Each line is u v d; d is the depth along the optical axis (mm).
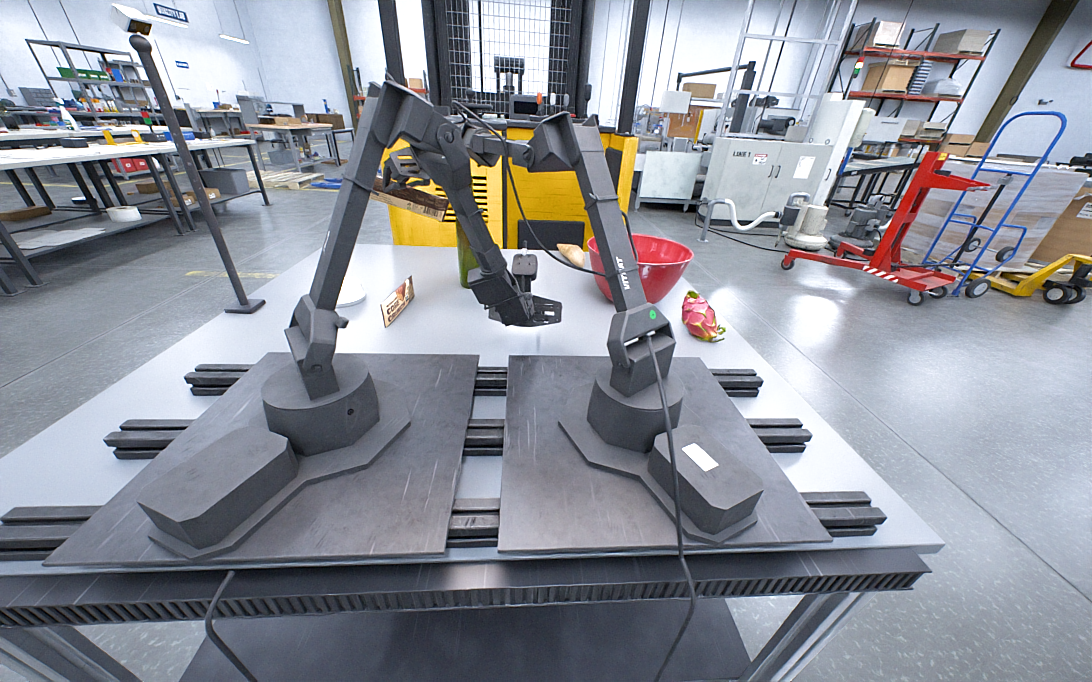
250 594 392
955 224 4102
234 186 4773
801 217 4651
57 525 400
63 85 7826
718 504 397
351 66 13898
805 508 462
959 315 3259
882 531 493
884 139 8163
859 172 6599
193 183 763
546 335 885
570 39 2090
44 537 388
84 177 6189
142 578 400
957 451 1821
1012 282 4133
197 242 3783
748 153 5171
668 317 1003
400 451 503
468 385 633
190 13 10759
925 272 3661
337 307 943
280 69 13850
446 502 442
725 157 5206
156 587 393
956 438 1901
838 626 618
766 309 3142
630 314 478
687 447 464
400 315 930
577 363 707
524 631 888
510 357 712
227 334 812
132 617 400
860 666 1060
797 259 4430
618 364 480
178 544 375
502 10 13361
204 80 11267
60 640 541
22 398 1779
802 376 2307
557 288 1131
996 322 3174
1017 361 2618
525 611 924
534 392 626
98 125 4270
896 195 6817
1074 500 1605
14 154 2879
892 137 8152
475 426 563
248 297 968
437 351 801
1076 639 1149
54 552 371
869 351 2623
